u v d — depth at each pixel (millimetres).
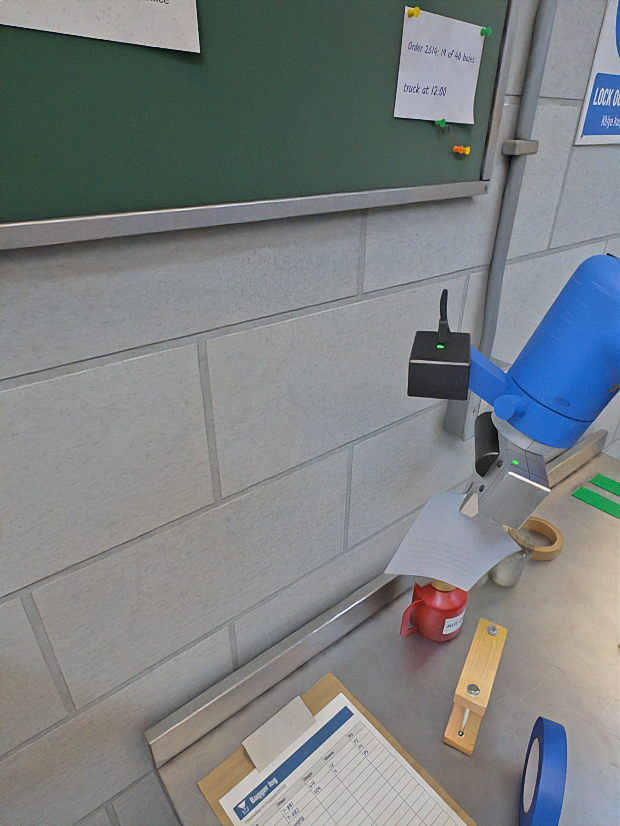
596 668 782
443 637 808
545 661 790
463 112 551
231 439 551
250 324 506
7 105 313
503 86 567
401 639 819
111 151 358
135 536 523
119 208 376
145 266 418
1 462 409
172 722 643
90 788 638
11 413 399
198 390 499
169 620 605
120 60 340
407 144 523
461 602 788
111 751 634
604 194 844
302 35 410
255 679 709
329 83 441
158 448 498
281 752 667
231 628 686
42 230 346
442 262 653
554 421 383
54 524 461
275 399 568
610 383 362
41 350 394
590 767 662
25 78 313
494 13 525
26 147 327
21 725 530
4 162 323
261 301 504
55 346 400
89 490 469
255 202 437
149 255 417
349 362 620
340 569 800
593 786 643
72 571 493
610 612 871
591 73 685
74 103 334
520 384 393
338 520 742
